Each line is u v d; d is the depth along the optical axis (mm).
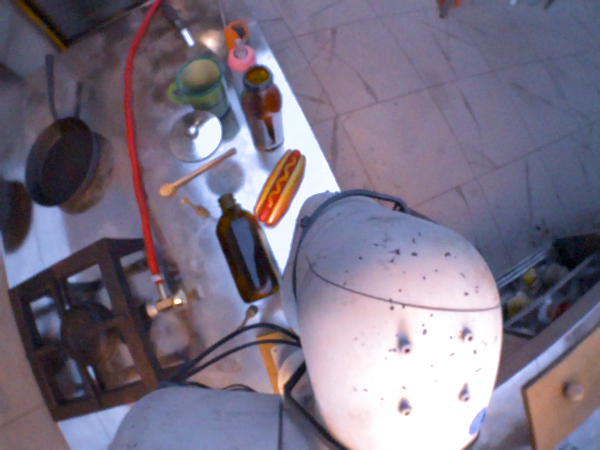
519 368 564
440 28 1618
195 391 131
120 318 400
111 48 617
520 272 1279
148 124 591
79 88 601
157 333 539
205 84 571
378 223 101
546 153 1532
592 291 658
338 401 84
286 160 547
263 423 109
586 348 545
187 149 456
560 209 1488
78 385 500
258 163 586
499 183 1490
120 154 581
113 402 390
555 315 863
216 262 560
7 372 358
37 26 720
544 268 1285
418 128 1511
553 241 1305
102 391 413
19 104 577
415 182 1472
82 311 427
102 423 506
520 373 551
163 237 563
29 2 679
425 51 1584
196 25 628
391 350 76
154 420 106
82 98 597
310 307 97
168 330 540
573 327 568
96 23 923
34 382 409
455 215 1457
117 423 509
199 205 546
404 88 1541
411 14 1624
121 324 407
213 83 572
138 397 393
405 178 1472
